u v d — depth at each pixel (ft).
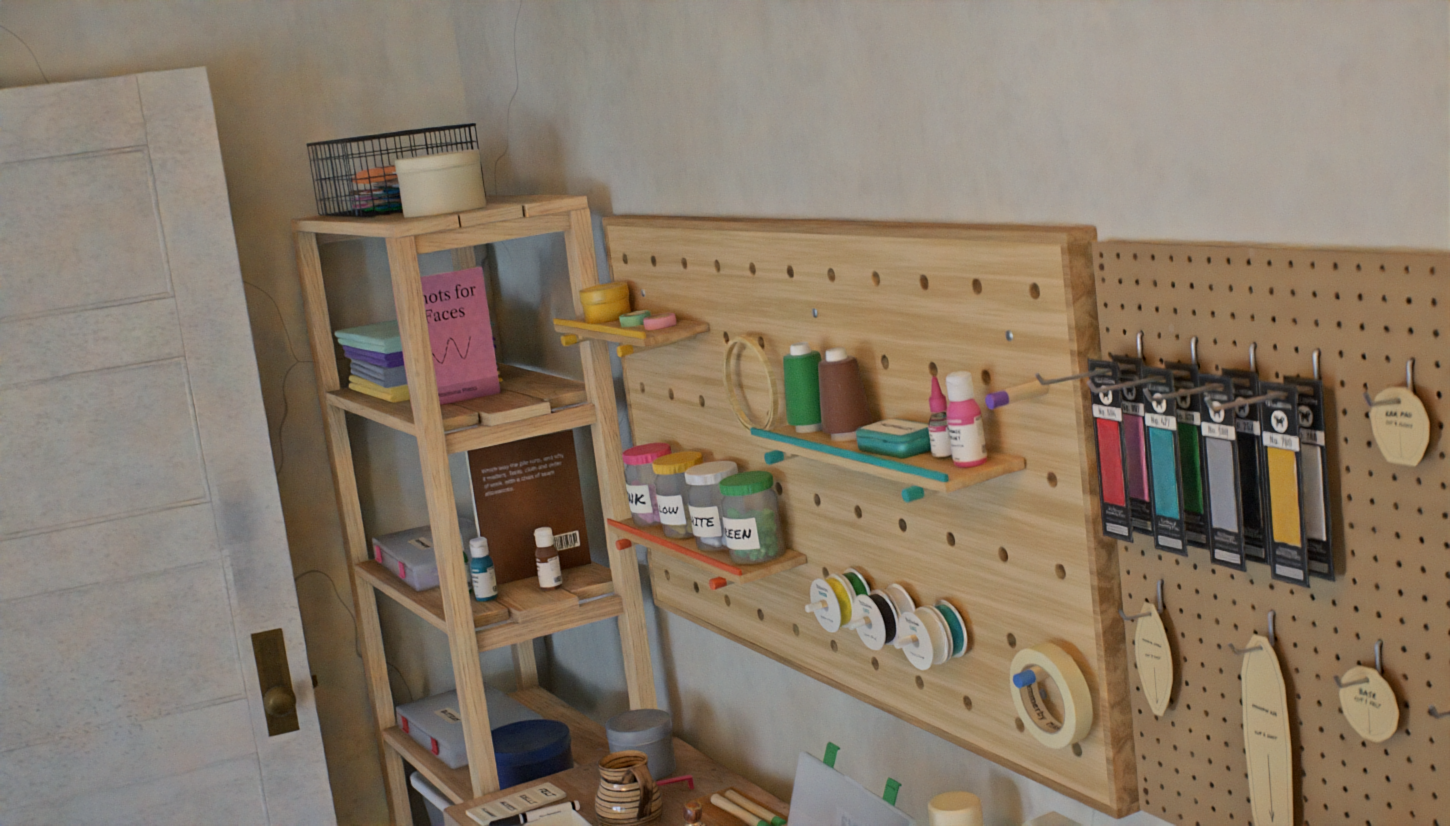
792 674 8.519
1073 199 6.000
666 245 8.540
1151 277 5.623
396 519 10.990
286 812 10.243
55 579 9.635
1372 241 4.903
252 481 9.940
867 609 7.078
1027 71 6.084
